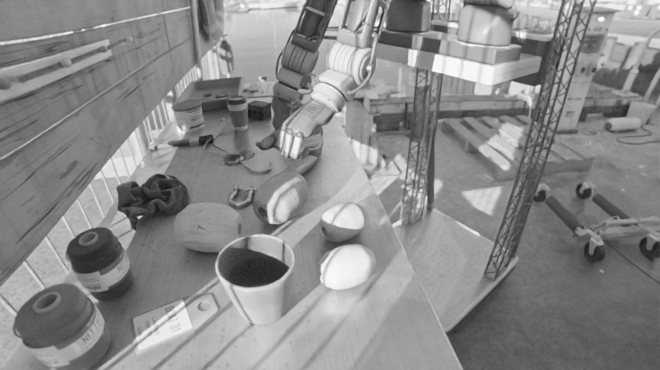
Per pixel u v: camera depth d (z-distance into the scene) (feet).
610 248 5.787
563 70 2.961
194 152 3.100
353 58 1.874
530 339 4.300
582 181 7.961
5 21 1.504
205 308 1.576
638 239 5.970
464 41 2.654
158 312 1.532
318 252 1.928
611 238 5.793
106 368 1.271
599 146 9.825
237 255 1.566
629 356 3.984
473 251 5.098
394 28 3.181
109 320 1.483
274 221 2.019
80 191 2.037
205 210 1.808
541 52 3.019
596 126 11.369
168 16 4.146
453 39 2.793
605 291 4.923
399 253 1.906
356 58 1.866
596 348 4.097
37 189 1.630
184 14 4.956
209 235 1.764
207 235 1.764
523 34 3.068
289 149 1.877
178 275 1.763
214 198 2.422
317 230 2.100
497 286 4.660
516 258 4.912
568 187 7.727
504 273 4.661
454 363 1.304
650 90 12.484
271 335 1.453
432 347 1.378
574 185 7.802
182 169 2.815
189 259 1.874
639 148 9.682
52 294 1.181
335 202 2.359
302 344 1.414
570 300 4.822
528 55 3.010
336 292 1.671
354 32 1.856
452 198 7.446
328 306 1.596
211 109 4.123
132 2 3.002
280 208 1.985
